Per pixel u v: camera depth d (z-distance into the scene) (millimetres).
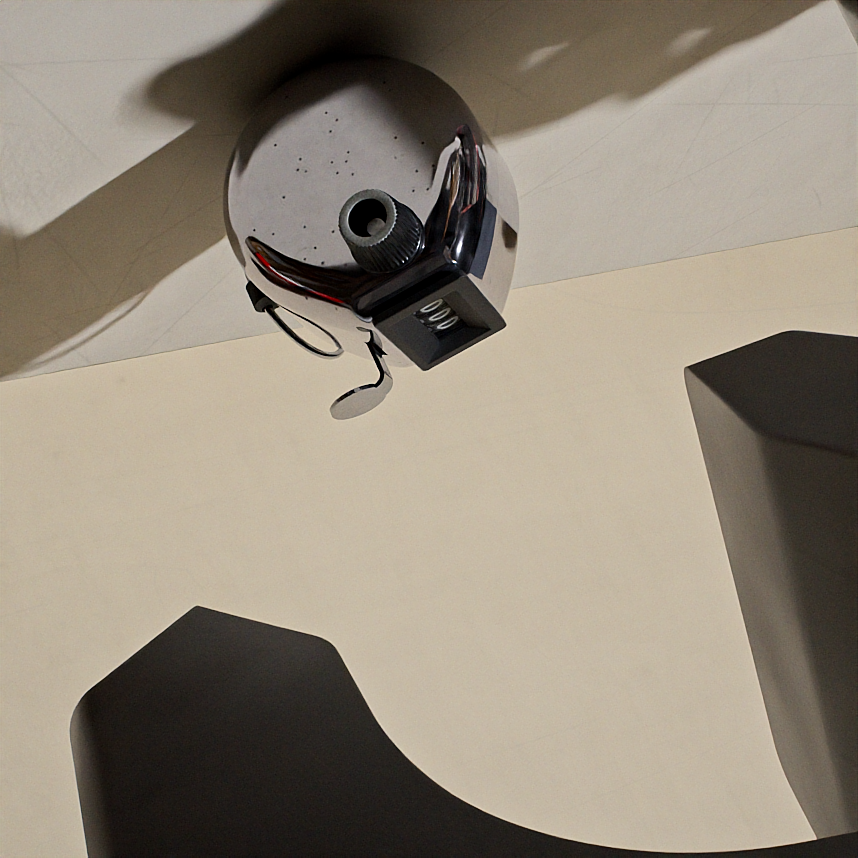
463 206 281
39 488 400
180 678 153
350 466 436
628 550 455
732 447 168
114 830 134
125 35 270
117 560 398
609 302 499
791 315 525
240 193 292
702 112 376
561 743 417
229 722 141
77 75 274
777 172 421
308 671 143
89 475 407
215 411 429
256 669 148
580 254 415
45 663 379
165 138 299
